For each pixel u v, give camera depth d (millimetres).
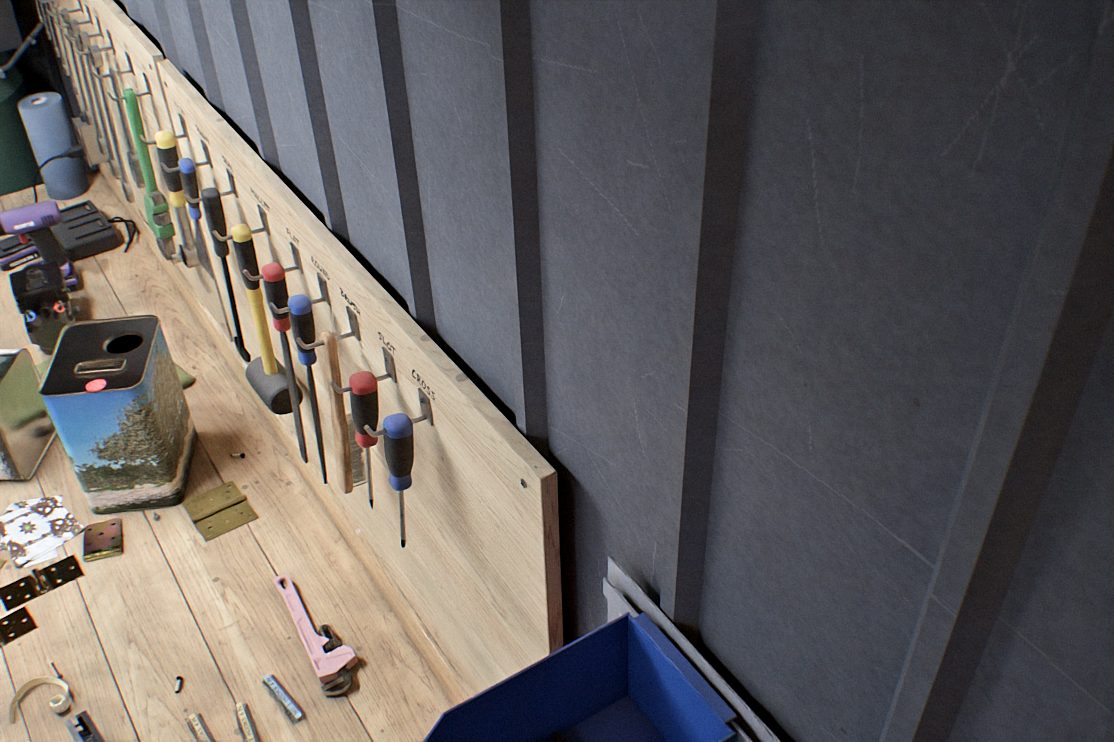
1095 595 503
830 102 535
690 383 722
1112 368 450
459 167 958
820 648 737
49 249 2488
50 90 3552
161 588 1835
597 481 955
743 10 556
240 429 2152
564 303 878
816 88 540
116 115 2363
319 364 1555
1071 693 540
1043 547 522
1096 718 530
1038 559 528
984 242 485
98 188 2961
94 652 1732
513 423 1081
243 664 1707
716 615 853
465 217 989
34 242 2471
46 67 3504
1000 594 558
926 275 523
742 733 817
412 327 1153
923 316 535
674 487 797
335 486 1792
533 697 898
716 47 571
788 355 643
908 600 632
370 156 1150
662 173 685
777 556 740
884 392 581
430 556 1415
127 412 1834
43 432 2112
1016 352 472
